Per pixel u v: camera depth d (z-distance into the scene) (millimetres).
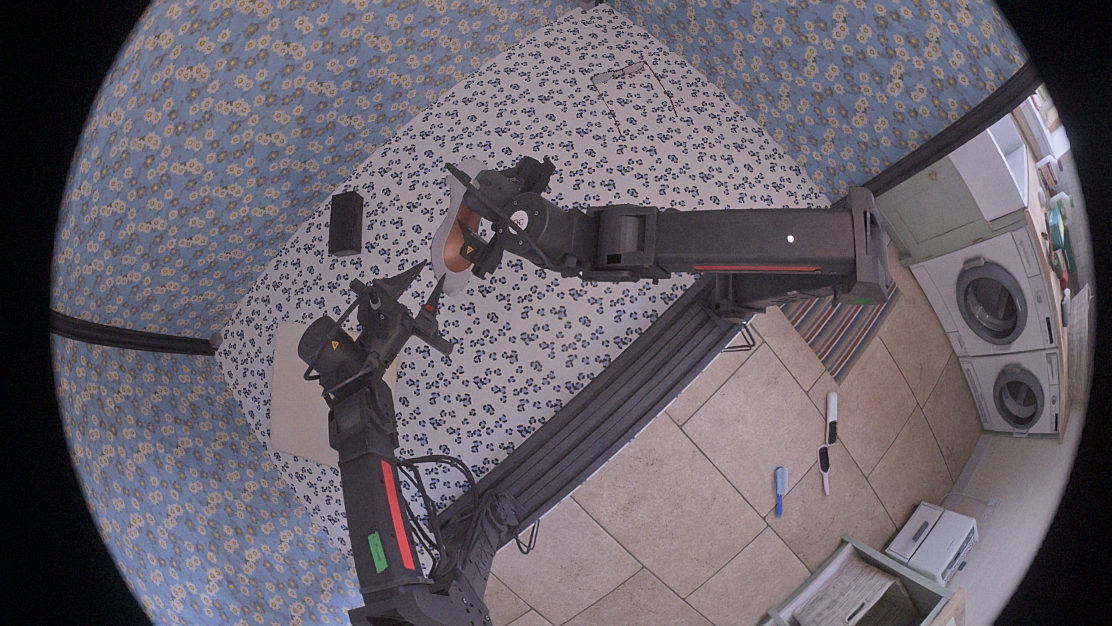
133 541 185
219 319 727
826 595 1170
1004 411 1123
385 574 280
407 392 743
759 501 1394
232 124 437
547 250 395
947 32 250
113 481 217
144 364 472
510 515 598
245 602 362
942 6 216
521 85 816
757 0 528
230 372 744
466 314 760
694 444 1424
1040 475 618
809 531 1373
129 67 129
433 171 793
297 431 712
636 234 397
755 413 1434
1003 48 138
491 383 746
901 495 1378
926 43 309
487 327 757
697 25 699
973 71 254
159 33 153
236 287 719
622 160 794
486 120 806
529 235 382
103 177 209
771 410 1435
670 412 1436
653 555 1373
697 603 1343
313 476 721
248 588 396
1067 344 545
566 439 695
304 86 511
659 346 713
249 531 508
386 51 590
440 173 792
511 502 673
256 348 751
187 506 395
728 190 788
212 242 570
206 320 684
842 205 726
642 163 794
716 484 1404
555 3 783
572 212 403
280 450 693
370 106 679
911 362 1451
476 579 395
